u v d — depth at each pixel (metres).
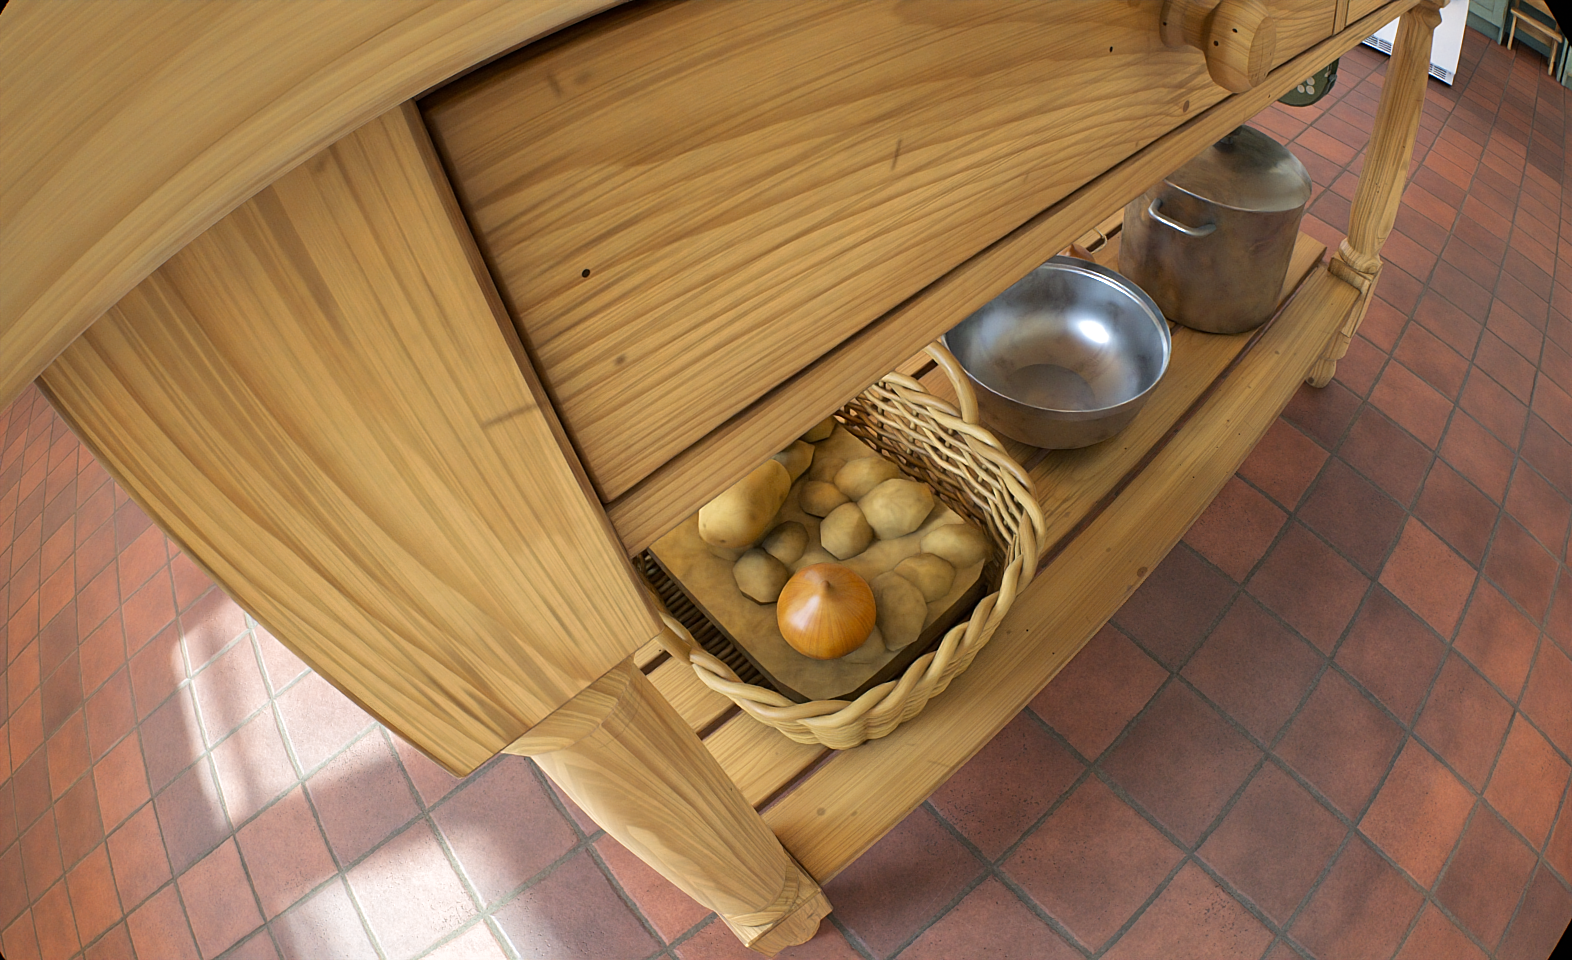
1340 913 0.633
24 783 0.945
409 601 0.155
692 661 0.581
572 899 0.809
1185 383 0.848
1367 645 0.824
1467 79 1.869
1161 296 0.897
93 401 0.087
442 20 0.063
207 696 1.036
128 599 1.196
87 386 0.085
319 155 0.095
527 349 0.157
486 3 0.065
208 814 0.904
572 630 0.195
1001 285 0.255
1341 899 0.643
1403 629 0.822
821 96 0.164
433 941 0.783
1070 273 0.845
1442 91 1.782
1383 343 1.129
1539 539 0.832
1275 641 0.862
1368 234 0.847
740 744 0.676
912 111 0.183
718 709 0.699
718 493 0.222
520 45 0.116
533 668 0.193
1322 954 0.611
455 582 0.161
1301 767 0.756
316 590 0.137
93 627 1.166
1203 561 0.951
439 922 0.798
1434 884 0.609
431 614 0.161
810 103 0.163
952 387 0.893
